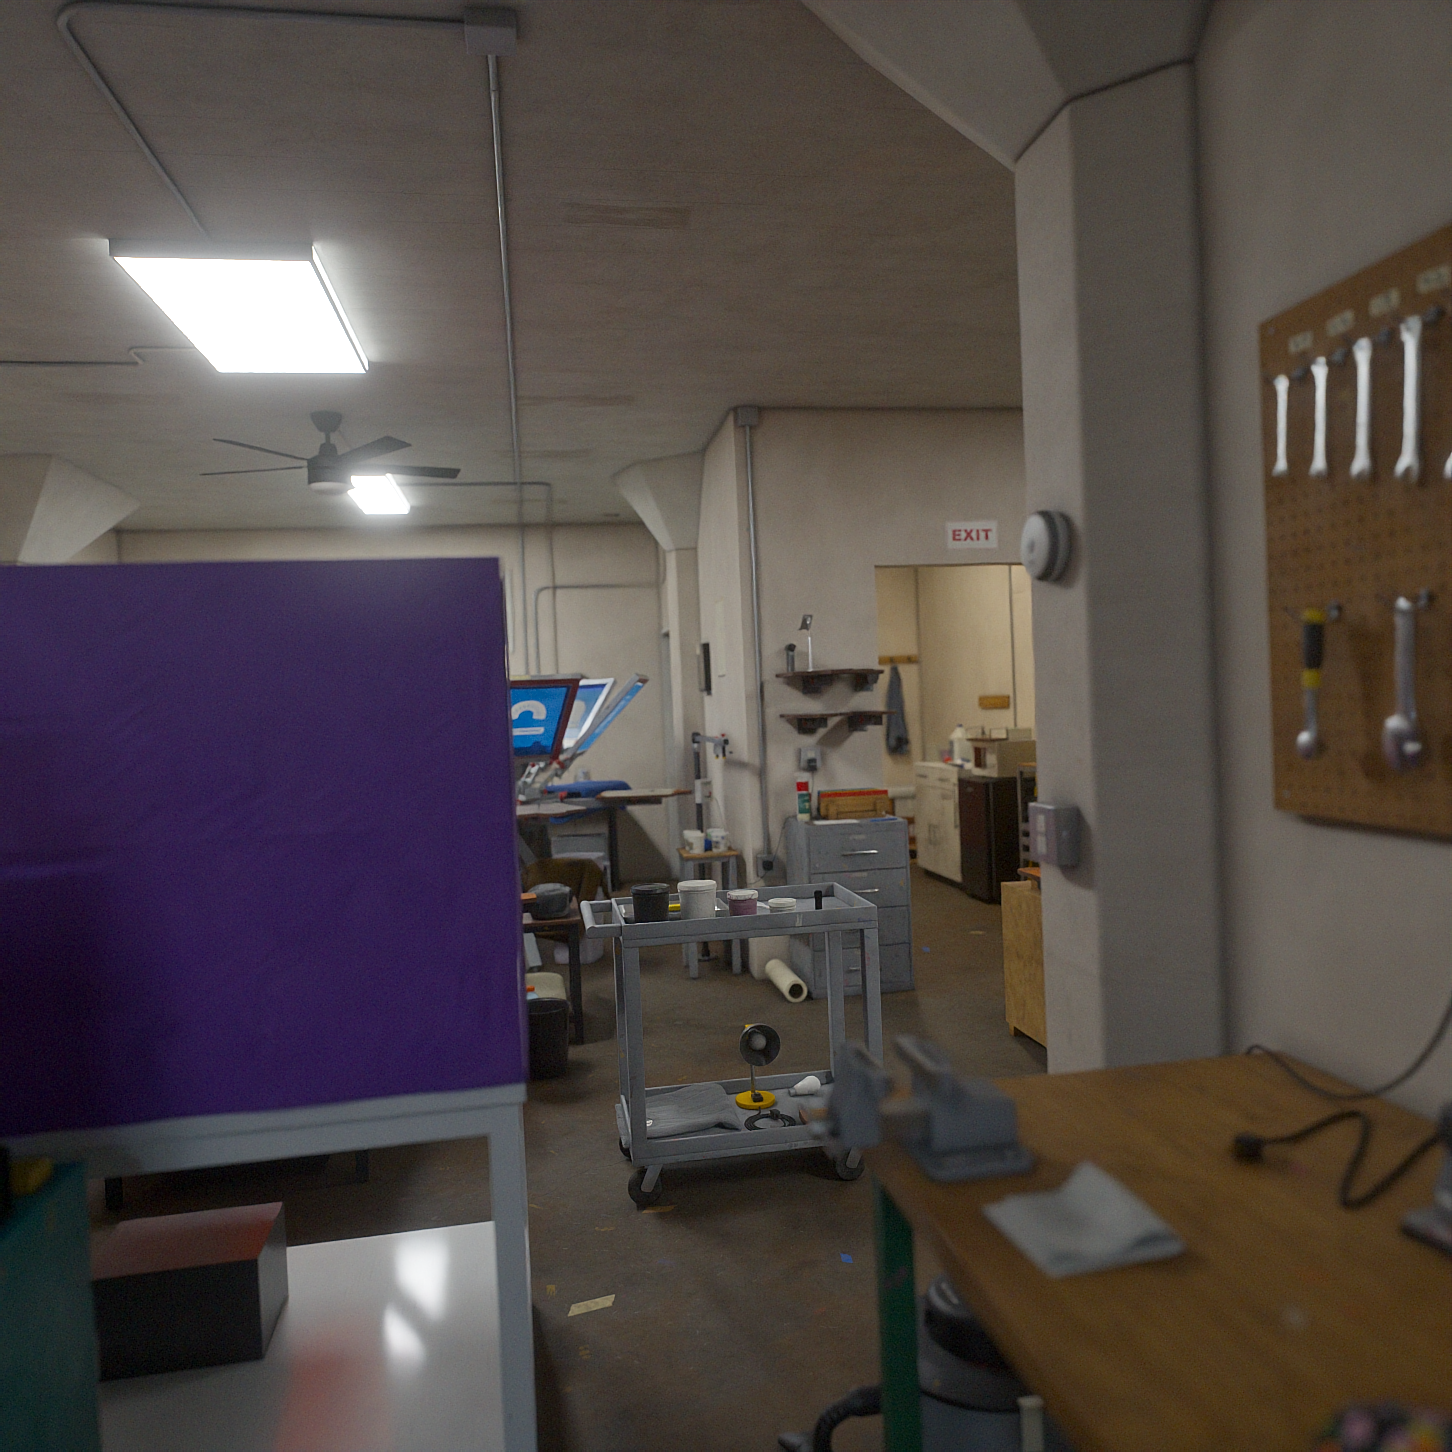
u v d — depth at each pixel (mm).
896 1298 1507
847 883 5403
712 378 5197
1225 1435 828
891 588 10104
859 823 5409
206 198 3198
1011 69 1924
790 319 4434
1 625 1597
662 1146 3200
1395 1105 1445
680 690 7185
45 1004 1616
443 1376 2054
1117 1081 1576
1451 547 1295
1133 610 1853
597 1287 2797
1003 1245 1126
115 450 6058
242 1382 2063
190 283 3678
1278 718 1610
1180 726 1818
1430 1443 712
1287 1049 1664
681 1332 2580
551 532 9075
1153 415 1821
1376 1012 1482
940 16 1958
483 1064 1730
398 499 7513
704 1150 3221
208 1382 2067
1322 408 1446
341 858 1690
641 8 2412
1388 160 1394
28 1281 1283
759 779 5790
